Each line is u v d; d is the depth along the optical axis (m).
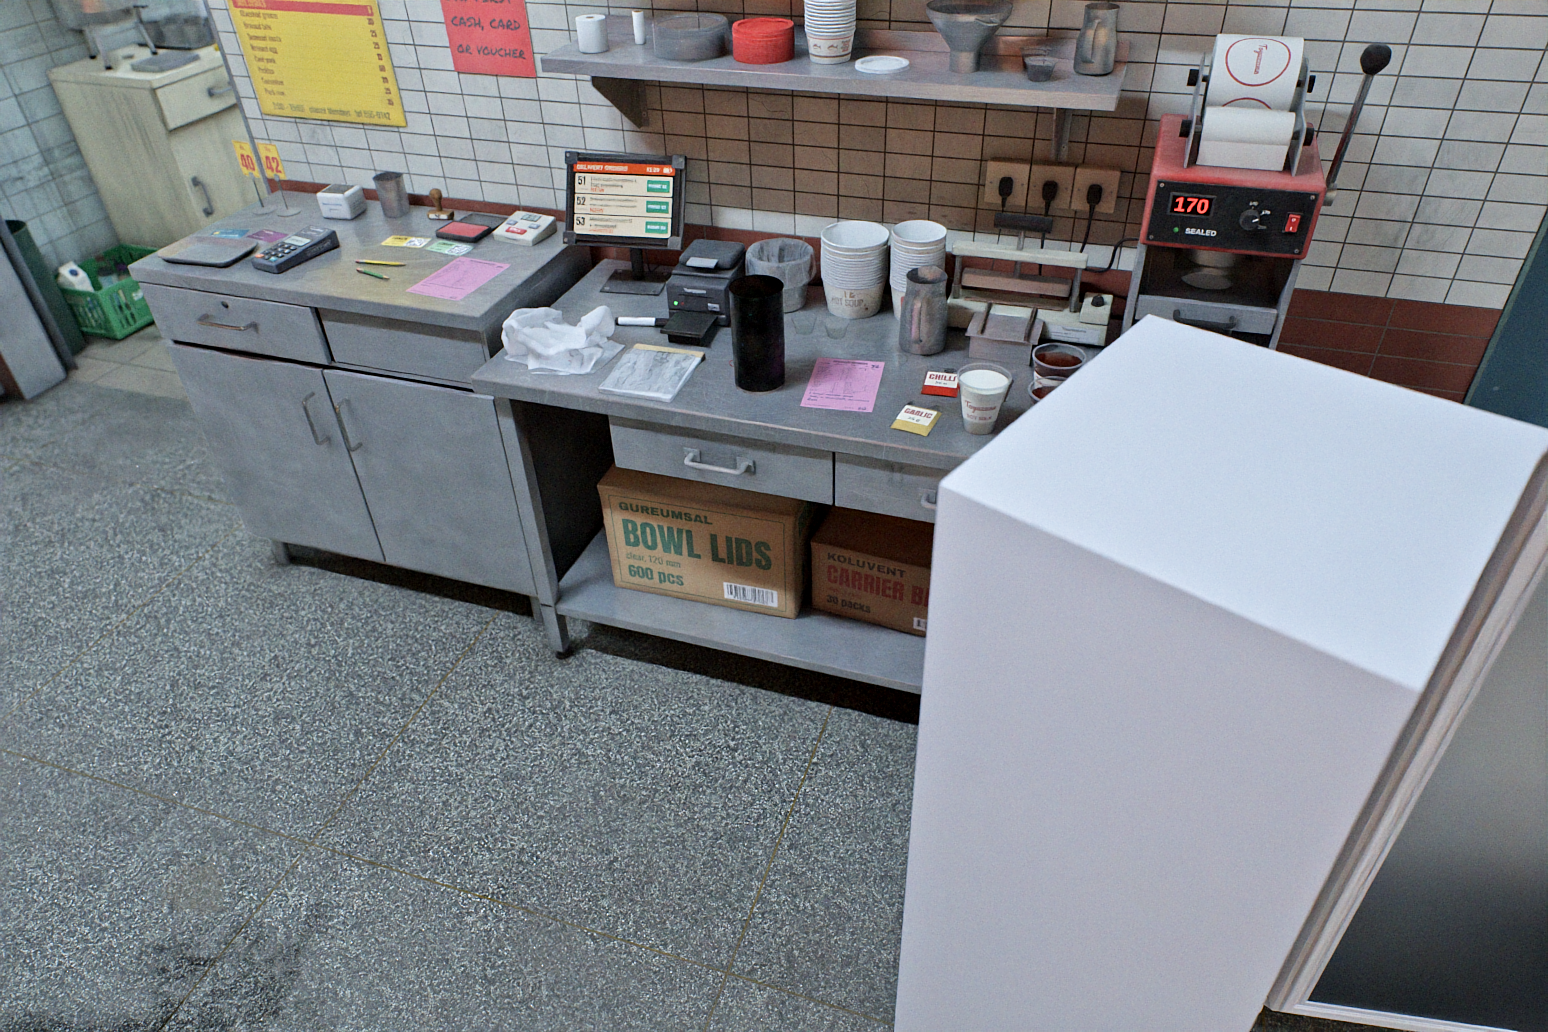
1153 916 1.115
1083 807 1.105
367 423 2.370
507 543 2.461
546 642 2.593
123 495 3.143
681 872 2.063
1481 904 1.483
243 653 2.588
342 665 2.546
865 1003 1.844
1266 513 0.963
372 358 2.269
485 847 2.120
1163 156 1.704
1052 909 1.230
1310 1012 1.702
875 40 2.023
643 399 1.964
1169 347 1.220
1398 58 1.777
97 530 3.006
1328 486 0.994
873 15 2.002
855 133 2.147
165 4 4.243
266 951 1.951
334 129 2.552
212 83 3.955
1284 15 1.792
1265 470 1.018
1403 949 1.574
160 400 3.592
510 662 2.540
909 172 2.159
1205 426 1.083
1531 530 1.106
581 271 2.465
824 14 1.891
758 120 2.196
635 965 1.910
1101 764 1.054
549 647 2.579
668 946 1.939
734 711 2.397
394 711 2.422
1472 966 1.571
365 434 2.394
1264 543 0.928
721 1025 1.819
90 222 4.099
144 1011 1.866
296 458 2.524
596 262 2.536
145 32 4.080
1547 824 1.367
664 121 2.265
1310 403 1.114
